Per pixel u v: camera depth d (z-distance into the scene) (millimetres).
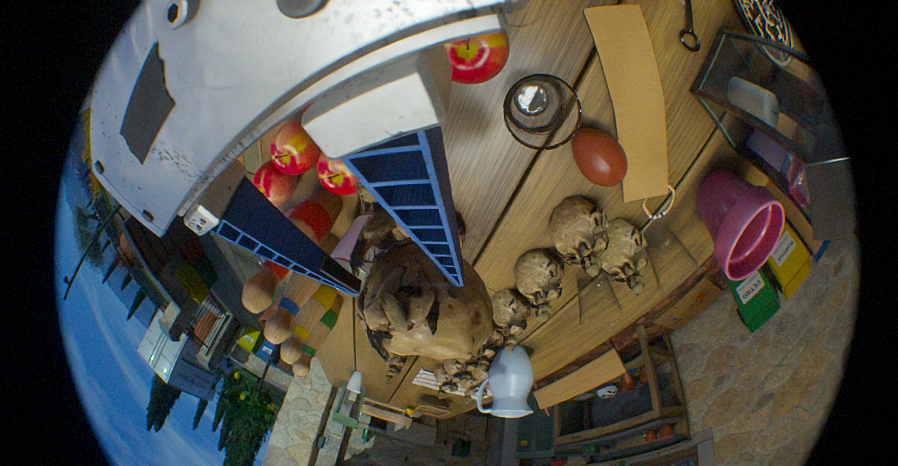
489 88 240
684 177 252
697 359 1370
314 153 273
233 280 2396
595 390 2178
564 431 2271
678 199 276
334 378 1273
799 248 435
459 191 341
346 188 280
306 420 1401
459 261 99
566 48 190
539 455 2234
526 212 347
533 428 2569
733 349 1030
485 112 261
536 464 2720
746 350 895
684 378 1431
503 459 3592
